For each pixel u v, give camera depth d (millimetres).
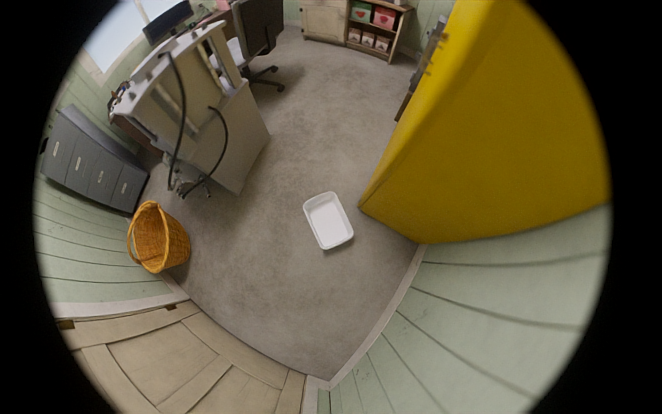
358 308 907
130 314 334
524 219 234
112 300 268
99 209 536
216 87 556
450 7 413
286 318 894
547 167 103
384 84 1227
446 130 248
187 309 770
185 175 680
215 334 748
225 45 400
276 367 760
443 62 206
